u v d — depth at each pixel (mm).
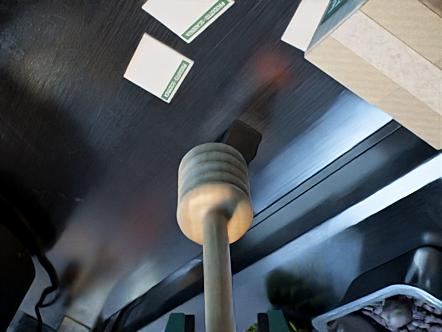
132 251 916
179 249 861
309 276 858
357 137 583
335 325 794
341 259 800
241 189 215
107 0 571
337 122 578
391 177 562
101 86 664
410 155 554
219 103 617
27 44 657
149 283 974
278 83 569
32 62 677
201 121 647
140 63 614
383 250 754
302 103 577
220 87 600
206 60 581
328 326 787
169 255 884
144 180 766
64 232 952
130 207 826
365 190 593
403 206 683
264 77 570
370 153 629
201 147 228
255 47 548
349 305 727
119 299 1063
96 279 1037
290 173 656
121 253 933
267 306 965
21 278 976
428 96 384
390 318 730
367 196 585
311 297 897
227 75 585
